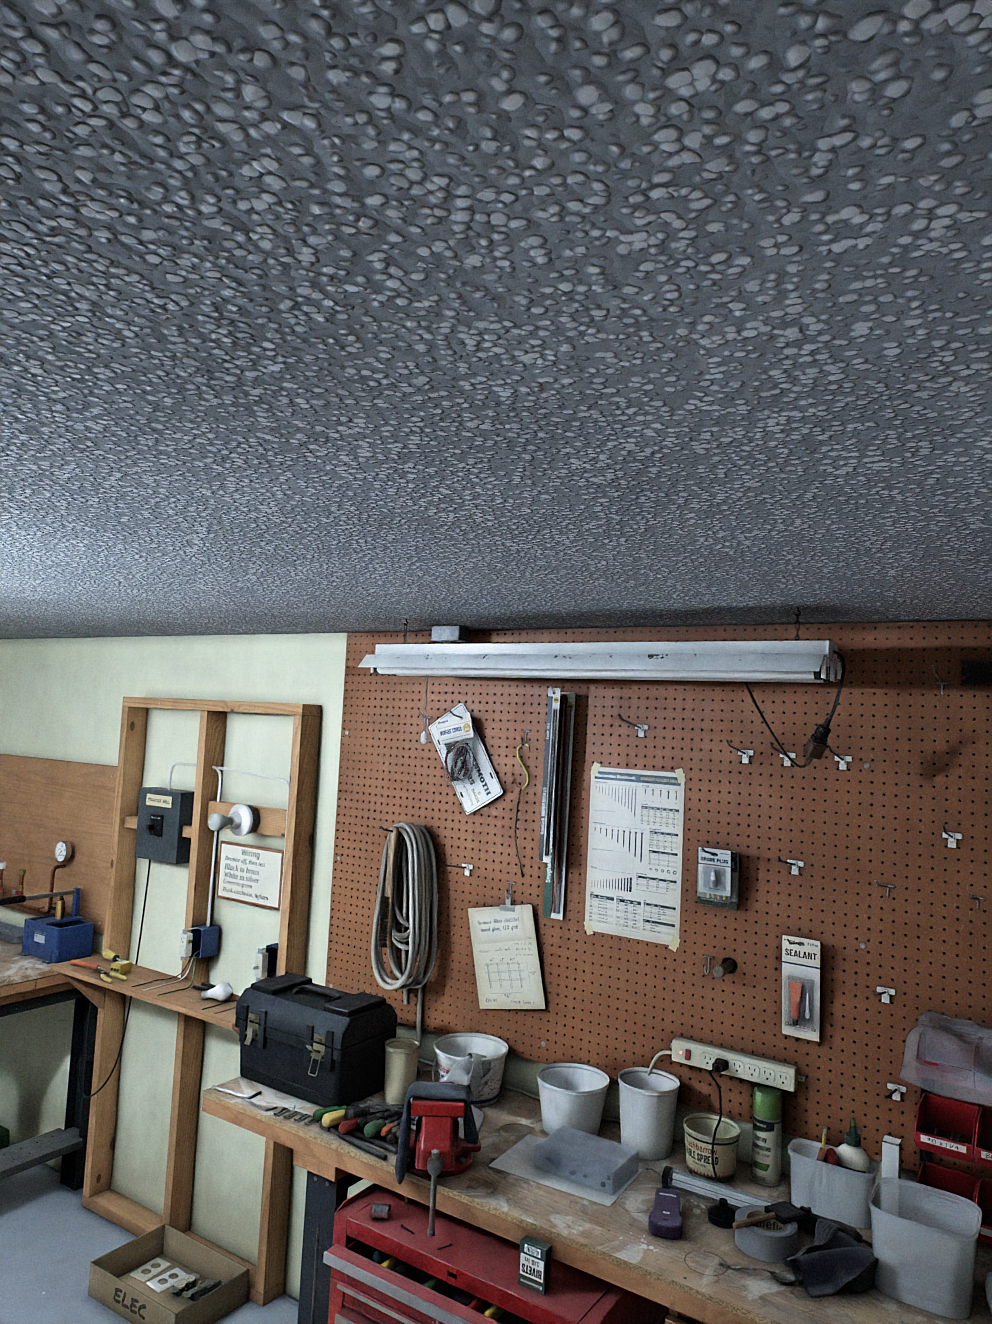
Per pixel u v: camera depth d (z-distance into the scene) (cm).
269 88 41.8
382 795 288.9
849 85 39.8
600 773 244.7
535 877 253.2
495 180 47.9
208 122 44.5
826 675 185.7
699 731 230.6
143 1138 338.0
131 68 41.0
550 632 257.3
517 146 45.0
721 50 38.1
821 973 209.9
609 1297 180.4
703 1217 191.7
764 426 83.2
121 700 367.4
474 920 260.7
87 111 44.2
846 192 47.5
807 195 47.9
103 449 101.7
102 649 377.3
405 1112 200.2
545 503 115.7
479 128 43.8
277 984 256.5
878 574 152.3
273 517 132.0
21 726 405.7
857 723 210.0
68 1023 368.9
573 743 250.1
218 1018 279.2
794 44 37.6
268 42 39.0
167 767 348.2
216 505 126.3
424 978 266.7
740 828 222.9
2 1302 283.2
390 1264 200.3
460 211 50.9
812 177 46.3
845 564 145.2
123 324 68.3
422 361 72.3
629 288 58.7
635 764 239.5
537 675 223.3
